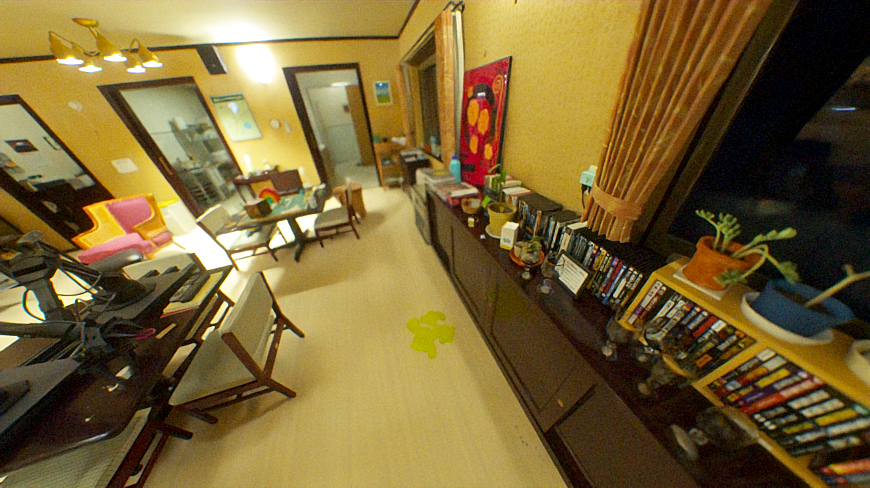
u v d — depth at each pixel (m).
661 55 0.422
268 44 2.530
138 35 1.844
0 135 2.829
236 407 1.083
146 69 2.217
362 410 1.081
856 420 0.274
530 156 1.134
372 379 1.221
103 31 1.662
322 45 2.739
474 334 1.451
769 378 0.355
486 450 0.920
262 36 2.380
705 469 0.358
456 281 1.719
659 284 0.529
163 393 1.022
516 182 1.220
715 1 0.334
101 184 2.557
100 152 2.408
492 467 0.867
